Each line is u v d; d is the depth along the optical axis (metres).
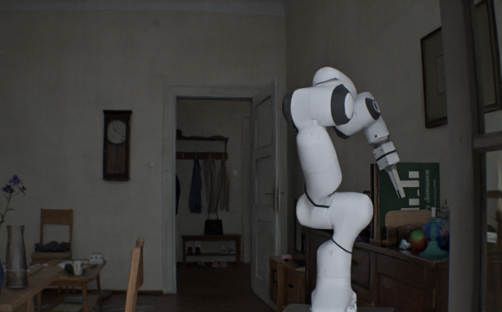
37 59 4.950
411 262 1.570
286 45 5.424
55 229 4.856
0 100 4.843
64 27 5.029
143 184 5.063
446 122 2.056
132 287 1.652
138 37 5.169
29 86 4.914
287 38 5.373
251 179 5.406
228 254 6.920
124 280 4.947
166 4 5.237
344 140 3.489
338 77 1.370
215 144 7.339
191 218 7.190
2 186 4.782
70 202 4.908
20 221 4.792
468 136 1.007
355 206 1.381
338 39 3.618
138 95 5.124
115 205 4.993
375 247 1.842
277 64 5.424
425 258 1.455
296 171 4.922
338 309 1.322
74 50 5.032
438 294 1.395
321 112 1.289
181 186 7.201
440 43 2.099
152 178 5.085
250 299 4.791
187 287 5.372
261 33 5.419
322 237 2.585
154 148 5.112
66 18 5.040
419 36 2.338
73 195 4.920
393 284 1.700
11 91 4.873
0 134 4.818
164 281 4.992
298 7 4.865
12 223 4.773
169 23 5.242
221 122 7.381
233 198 7.325
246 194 7.348
